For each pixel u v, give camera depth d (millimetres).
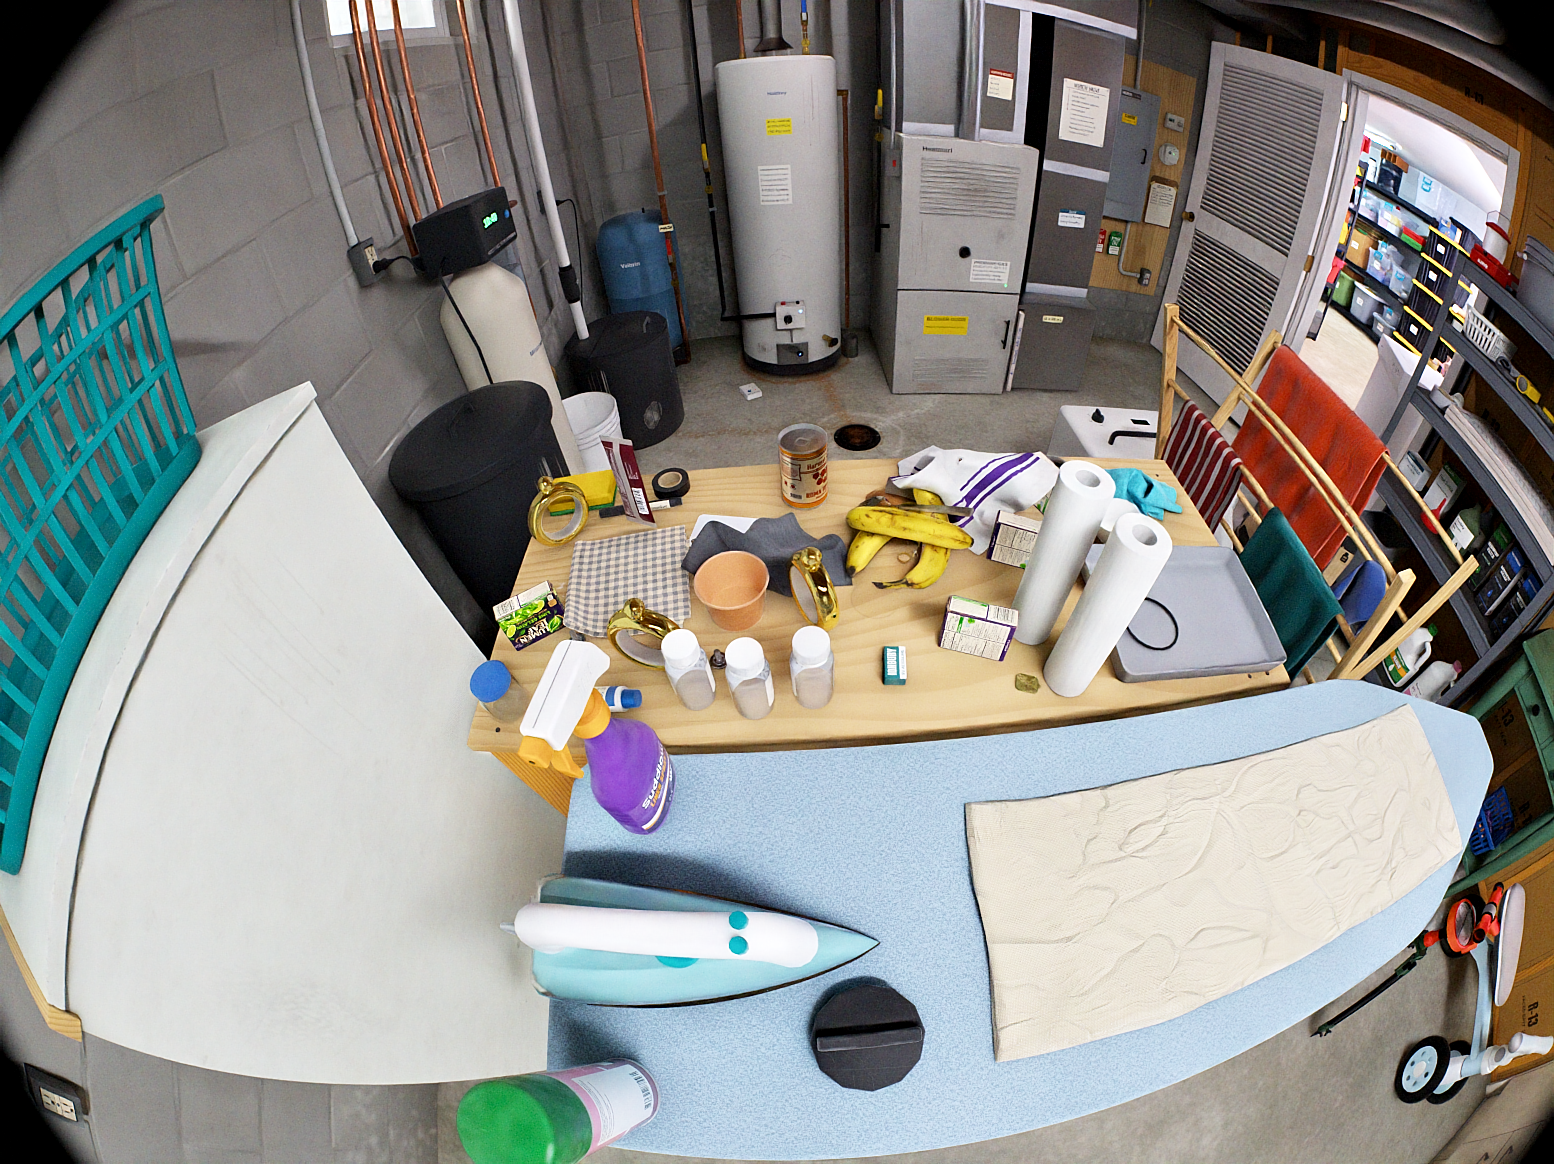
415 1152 678
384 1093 692
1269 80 1200
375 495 1058
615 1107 261
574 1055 358
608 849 479
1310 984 316
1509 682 675
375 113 724
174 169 296
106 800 156
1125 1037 338
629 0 1500
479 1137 176
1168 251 2455
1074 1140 783
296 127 541
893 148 1684
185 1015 157
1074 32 1266
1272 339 869
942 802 496
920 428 2334
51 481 217
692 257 2620
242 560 328
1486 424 820
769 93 1583
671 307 2510
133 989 118
